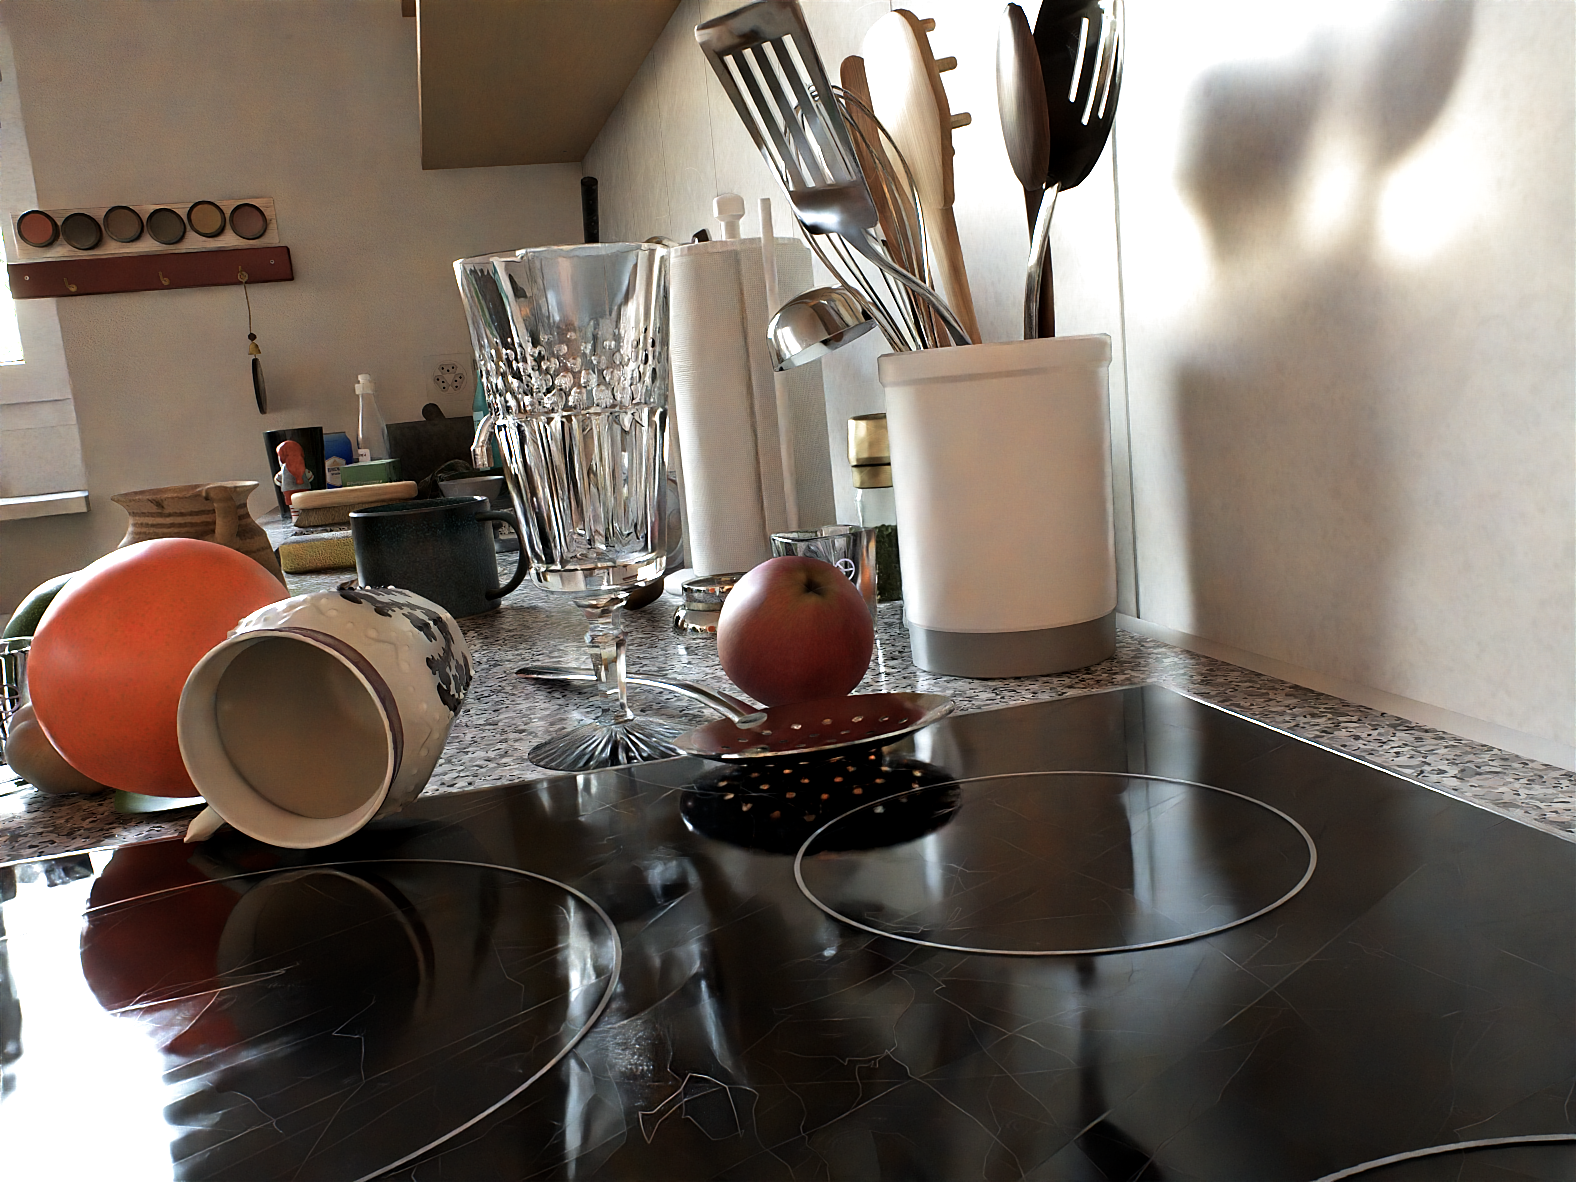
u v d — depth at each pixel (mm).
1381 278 497
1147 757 472
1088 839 398
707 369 936
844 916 359
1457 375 466
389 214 2511
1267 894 348
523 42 1683
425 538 924
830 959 333
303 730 506
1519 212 431
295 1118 281
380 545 926
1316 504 551
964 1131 254
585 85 1949
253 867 443
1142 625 698
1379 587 520
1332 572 546
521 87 1924
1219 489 617
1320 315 533
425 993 336
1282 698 550
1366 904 336
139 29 2370
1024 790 449
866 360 1083
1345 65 501
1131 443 690
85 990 357
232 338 2472
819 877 388
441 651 480
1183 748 478
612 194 2256
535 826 459
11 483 2638
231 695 478
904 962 328
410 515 920
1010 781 459
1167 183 626
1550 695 445
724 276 921
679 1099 275
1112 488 644
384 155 2496
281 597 520
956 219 870
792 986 321
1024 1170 240
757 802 462
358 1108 283
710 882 392
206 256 2415
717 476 948
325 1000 337
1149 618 695
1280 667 585
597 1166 253
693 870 403
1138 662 635
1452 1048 267
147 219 2377
